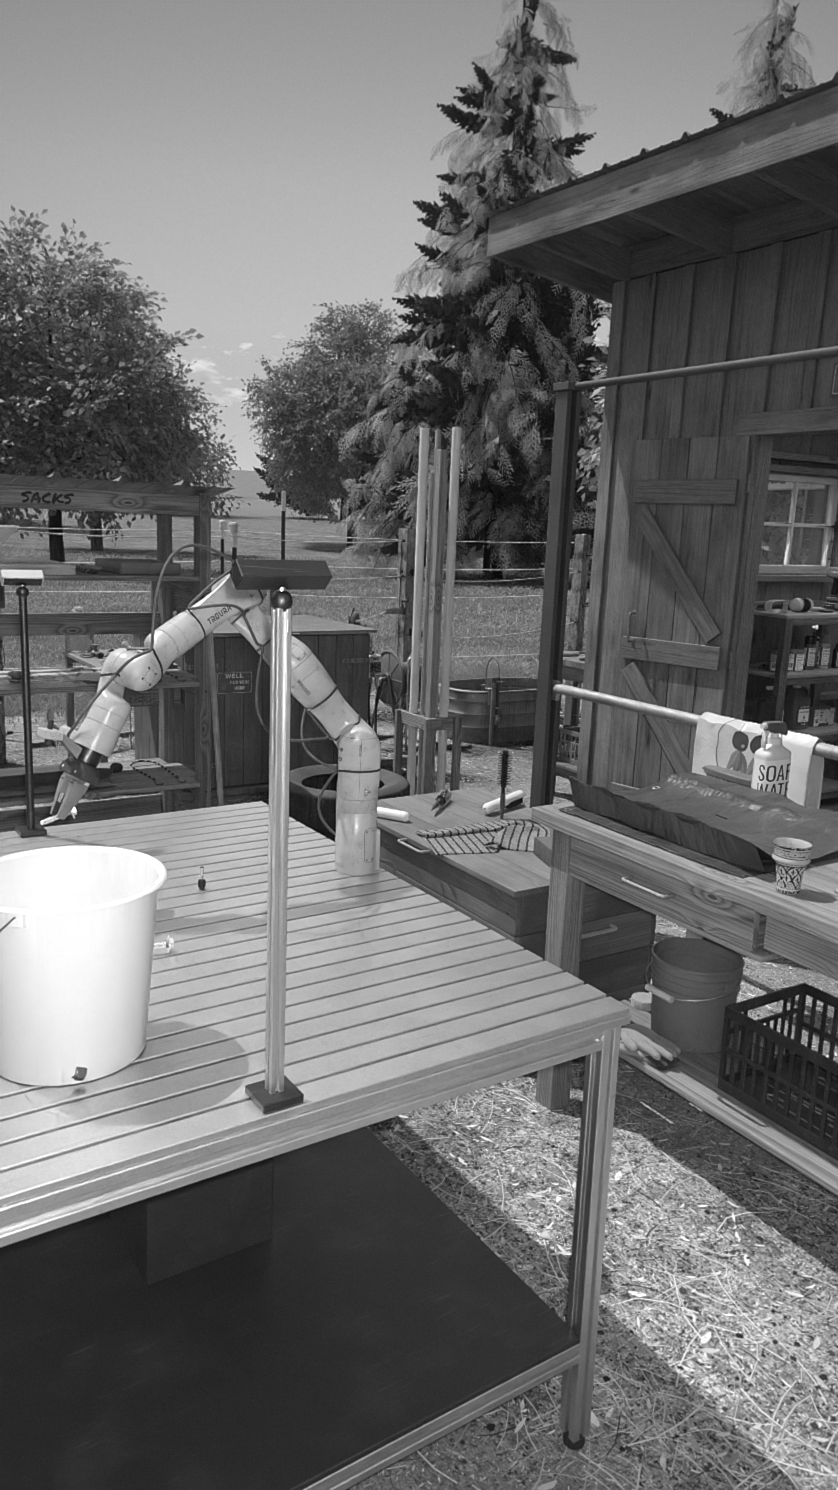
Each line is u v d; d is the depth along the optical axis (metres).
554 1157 2.747
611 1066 1.756
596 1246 1.825
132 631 4.435
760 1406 2.006
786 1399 2.025
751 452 4.777
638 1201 2.586
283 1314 1.865
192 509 3.997
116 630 4.398
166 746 4.570
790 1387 2.054
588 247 5.215
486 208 28.308
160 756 4.617
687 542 5.016
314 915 2.094
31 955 1.381
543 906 3.115
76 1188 1.251
